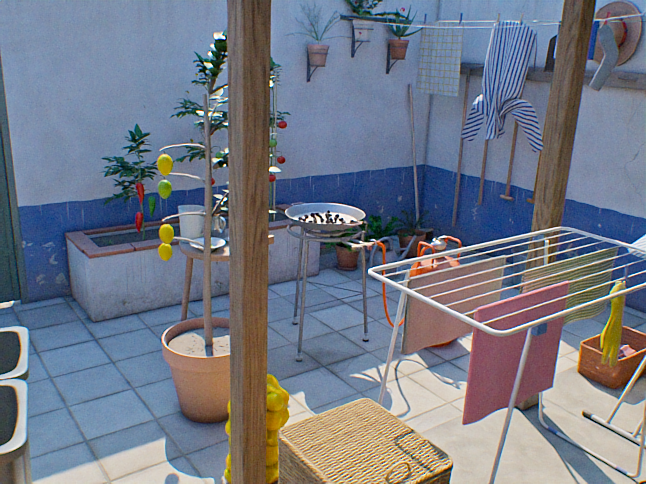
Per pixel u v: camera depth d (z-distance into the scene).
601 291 2.330
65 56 3.625
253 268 1.865
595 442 2.713
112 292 3.666
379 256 4.446
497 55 4.292
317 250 4.473
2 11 3.385
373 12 4.787
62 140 3.738
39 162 3.697
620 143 4.062
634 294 4.133
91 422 2.715
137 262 3.706
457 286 2.061
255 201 1.806
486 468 2.517
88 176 3.882
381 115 5.104
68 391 2.942
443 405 2.948
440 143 5.356
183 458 2.506
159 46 3.920
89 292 3.615
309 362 3.295
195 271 3.947
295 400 2.941
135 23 3.800
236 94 1.717
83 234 3.868
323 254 4.979
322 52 4.407
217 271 4.040
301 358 3.293
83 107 3.757
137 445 2.575
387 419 1.926
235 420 2.045
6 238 3.707
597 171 4.220
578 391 3.115
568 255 4.496
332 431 1.854
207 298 2.701
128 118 3.929
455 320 2.100
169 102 4.053
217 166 2.513
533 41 4.137
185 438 2.632
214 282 4.049
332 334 3.621
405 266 2.084
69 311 3.786
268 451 2.287
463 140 5.071
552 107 2.596
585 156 4.276
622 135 4.043
